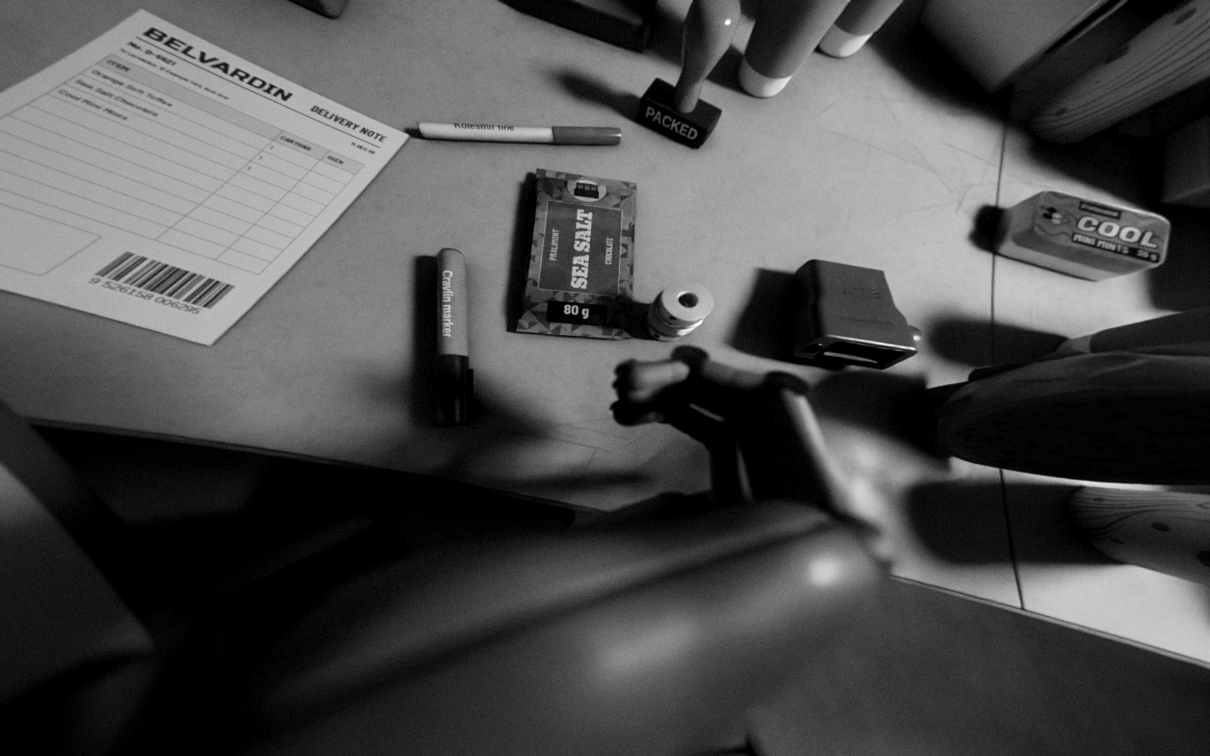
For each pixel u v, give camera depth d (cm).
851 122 30.3
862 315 20.9
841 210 27.7
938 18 31.3
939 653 106.9
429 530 72.7
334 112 22.8
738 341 23.1
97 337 17.8
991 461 21.3
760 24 25.9
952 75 33.3
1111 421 16.8
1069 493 23.5
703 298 18.7
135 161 20.1
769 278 25.0
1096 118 30.5
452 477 18.2
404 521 72.6
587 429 20.0
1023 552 22.0
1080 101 30.4
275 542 51.5
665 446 20.4
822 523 6.2
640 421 12.9
